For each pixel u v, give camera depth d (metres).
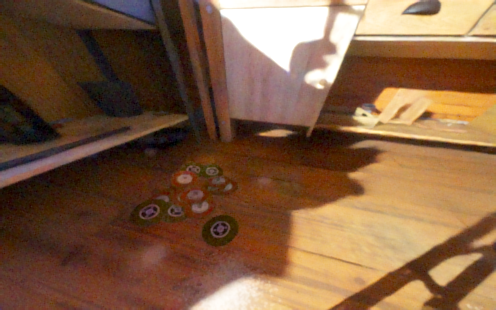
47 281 0.326
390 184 0.694
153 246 0.402
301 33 0.536
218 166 0.730
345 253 0.409
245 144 1.012
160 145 0.828
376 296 0.331
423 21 0.450
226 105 0.828
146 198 0.549
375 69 0.962
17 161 0.355
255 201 0.561
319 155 0.920
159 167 0.726
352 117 0.770
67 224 0.445
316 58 0.578
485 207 0.591
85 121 0.668
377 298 0.328
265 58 0.619
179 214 0.476
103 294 0.312
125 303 0.302
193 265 0.367
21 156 0.396
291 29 0.534
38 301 0.298
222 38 0.607
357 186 0.669
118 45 0.792
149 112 0.859
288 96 0.710
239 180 0.667
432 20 0.445
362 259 0.398
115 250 0.388
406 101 0.862
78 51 0.661
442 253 0.422
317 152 0.956
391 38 0.504
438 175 0.782
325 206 0.556
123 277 0.339
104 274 0.342
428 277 0.368
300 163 0.824
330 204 0.566
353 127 0.781
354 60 0.954
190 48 0.641
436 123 0.895
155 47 0.984
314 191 0.626
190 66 1.233
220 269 0.362
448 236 0.470
